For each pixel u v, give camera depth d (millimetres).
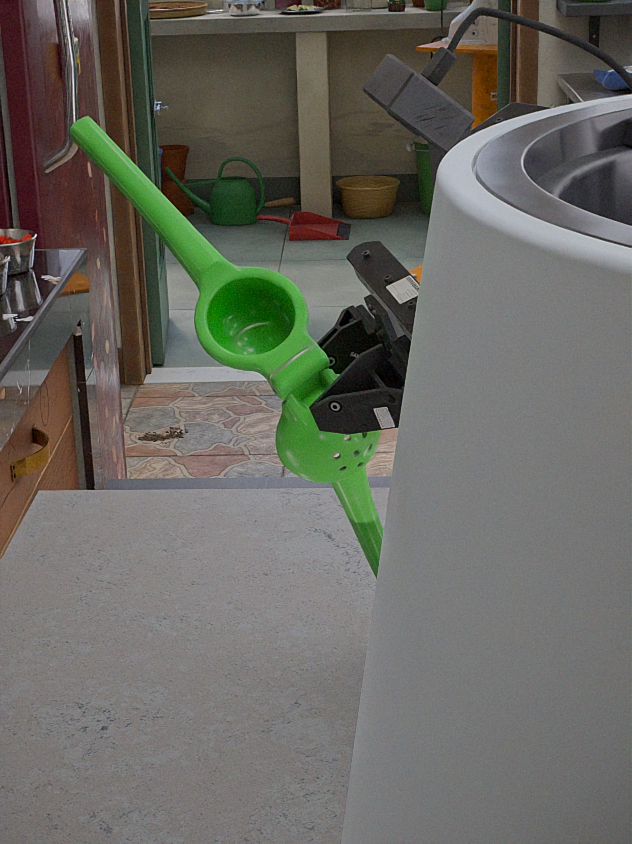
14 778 834
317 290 4729
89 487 2135
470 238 358
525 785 344
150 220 833
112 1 3597
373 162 5826
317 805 802
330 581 1048
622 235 327
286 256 5142
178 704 902
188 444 3519
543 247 328
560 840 337
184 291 4764
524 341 335
